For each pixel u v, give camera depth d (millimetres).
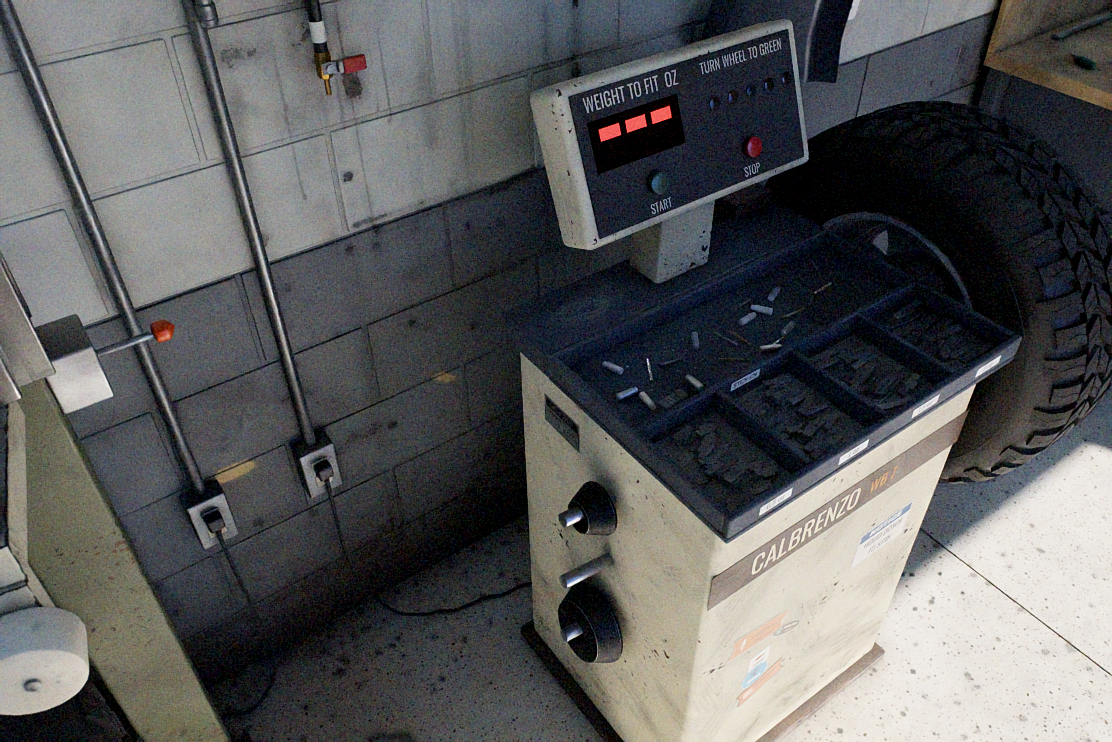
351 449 1853
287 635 2047
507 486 2245
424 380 1877
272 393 1654
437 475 2060
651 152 1335
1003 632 2076
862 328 1461
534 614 2008
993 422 1556
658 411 1342
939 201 1474
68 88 1187
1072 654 2030
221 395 1590
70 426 1103
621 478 1383
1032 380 1461
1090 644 2049
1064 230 1400
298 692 1980
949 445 1569
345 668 2024
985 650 2040
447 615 2128
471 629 2098
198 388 1559
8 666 764
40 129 1194
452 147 1601
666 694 1564
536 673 2009
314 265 1560
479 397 2002
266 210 1451
